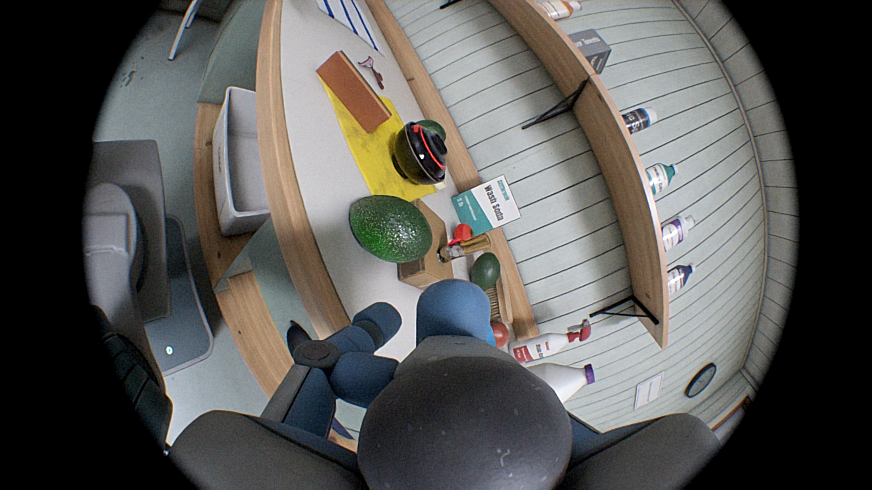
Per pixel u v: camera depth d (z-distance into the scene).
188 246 0.488
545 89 0.645
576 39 0.428
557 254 0.708
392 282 0.278
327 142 0.257
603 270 0.654
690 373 0.455
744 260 0.318
